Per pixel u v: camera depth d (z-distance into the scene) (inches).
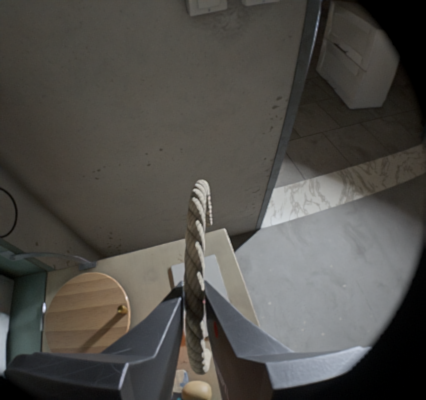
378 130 66.67
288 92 25.42
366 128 68.05
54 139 24.30
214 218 45.70
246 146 31.17
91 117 23.22
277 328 41.01
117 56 19.14
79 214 35.79
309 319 40.75
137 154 28.42
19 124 21.95
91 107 22.36
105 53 18.73
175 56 20.13
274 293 45.09
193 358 4.33
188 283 4.00
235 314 3.10
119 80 20.85
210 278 18.13
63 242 35.09
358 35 61.64
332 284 43.70
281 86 24.63
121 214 38.08
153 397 2.18
